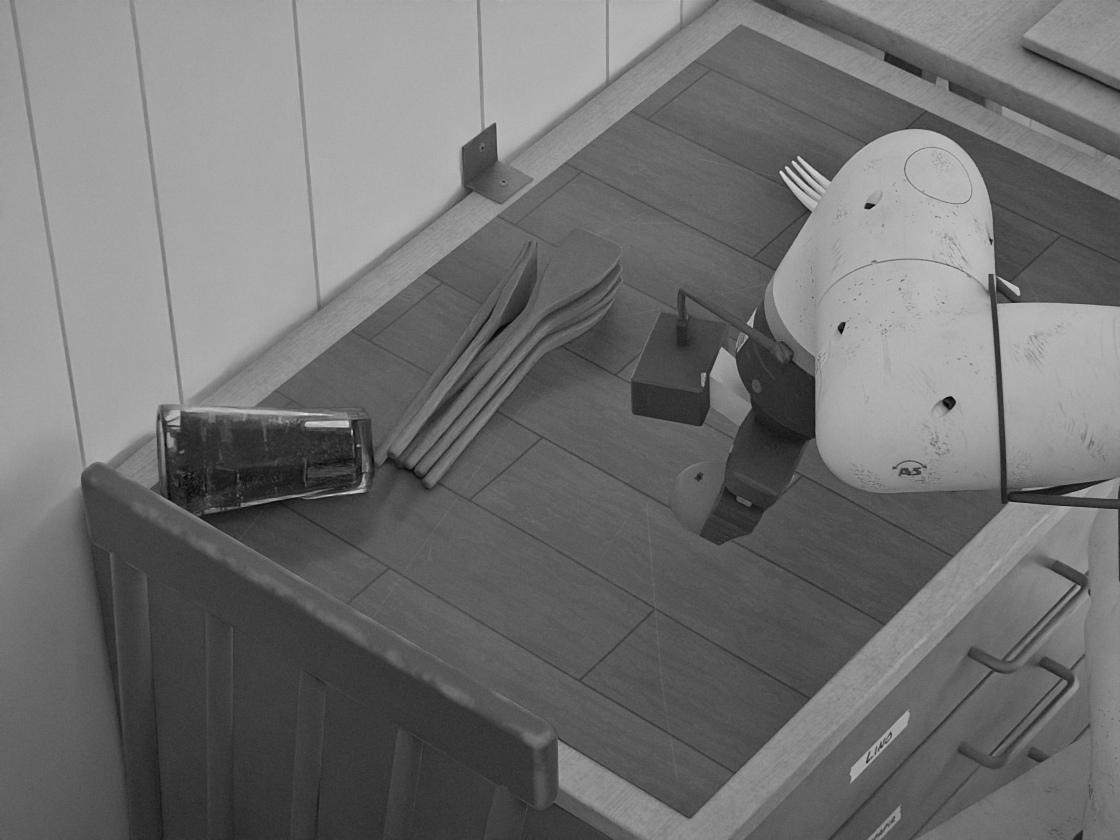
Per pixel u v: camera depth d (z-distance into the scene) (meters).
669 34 2.833
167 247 2.397
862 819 2.383
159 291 2.412
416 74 2.554
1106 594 2.131
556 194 2.665
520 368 2.503
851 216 1.917
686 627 2.321
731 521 2.081
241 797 2.536
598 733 2.252
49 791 2.587
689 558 2.369
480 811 2.308
